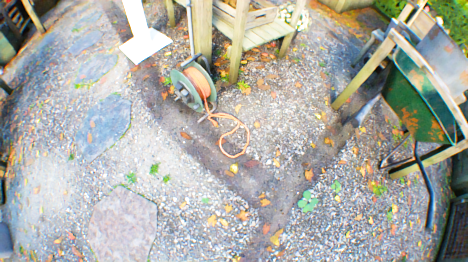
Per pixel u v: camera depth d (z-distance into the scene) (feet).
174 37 4.417
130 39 4.321
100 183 2.621
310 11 6.118
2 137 2.464
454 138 1.465
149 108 3.354
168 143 3.096
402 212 2.786
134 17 3.234
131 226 2.379
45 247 1.764
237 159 3.085
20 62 3.863
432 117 1.644
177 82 2.860
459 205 2.376
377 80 4.163
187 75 2.714
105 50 4.095
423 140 2.050
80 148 2.812
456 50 1.065
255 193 2.857
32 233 1.780
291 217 2.715
